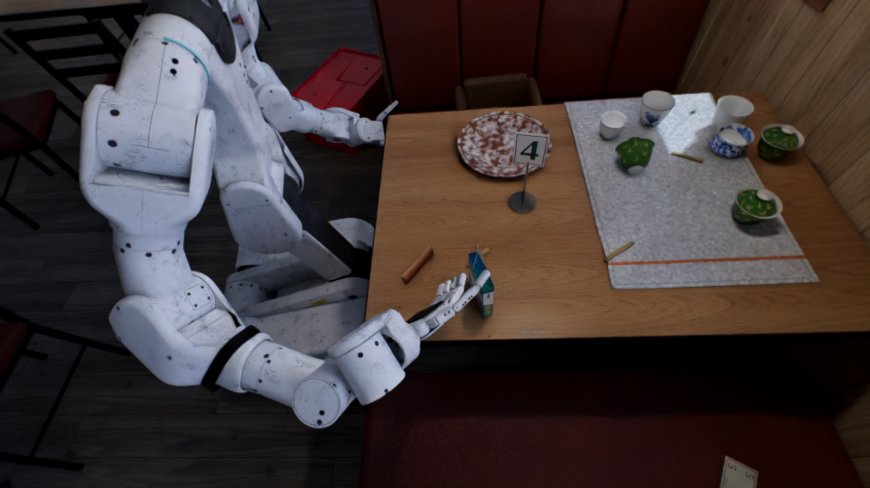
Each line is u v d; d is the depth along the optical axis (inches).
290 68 108.62
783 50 42.63
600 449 37.63
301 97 83.66
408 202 41.11
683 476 35.92
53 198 88.66
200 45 23.37
